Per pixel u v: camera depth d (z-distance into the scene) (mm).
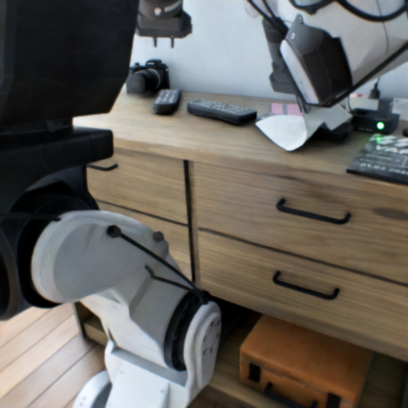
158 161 839
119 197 953
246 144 767
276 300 827
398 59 359
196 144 778
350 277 710
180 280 611
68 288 346
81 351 1340
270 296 831
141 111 1044
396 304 682
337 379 955
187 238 888
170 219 908
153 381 654
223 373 1159
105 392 946
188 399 634
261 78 1138
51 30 256
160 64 1217
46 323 1468
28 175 313
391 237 637
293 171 662
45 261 324
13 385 1210
